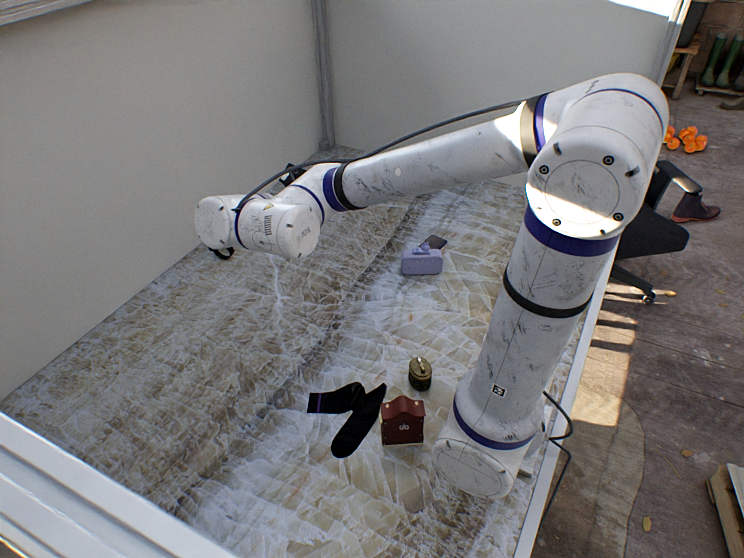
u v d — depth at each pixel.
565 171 0.546
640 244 2.304
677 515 1.829
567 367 1.426
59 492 0.283
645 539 1.769
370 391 1.371
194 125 1.684
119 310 1.621
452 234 1.896
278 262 1.788
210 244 0.991
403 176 0.869
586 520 1.819
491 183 2.161
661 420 2.119
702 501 1.865
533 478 1.187
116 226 1.530
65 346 1.495
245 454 1.242
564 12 1.691
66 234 1.394
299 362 1.453
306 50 2.099
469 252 1.815
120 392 1.384
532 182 0.572
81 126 1.342
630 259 2.899
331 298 1.648
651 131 0.570
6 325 1.320
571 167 0.541
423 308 1.608
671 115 4.304
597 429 2.091
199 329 1.554
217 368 1.441
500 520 1.116
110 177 1.463
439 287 1.680
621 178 0.522
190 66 1.600
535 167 0.561
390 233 1.906
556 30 1.733
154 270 1.715
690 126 4.144
